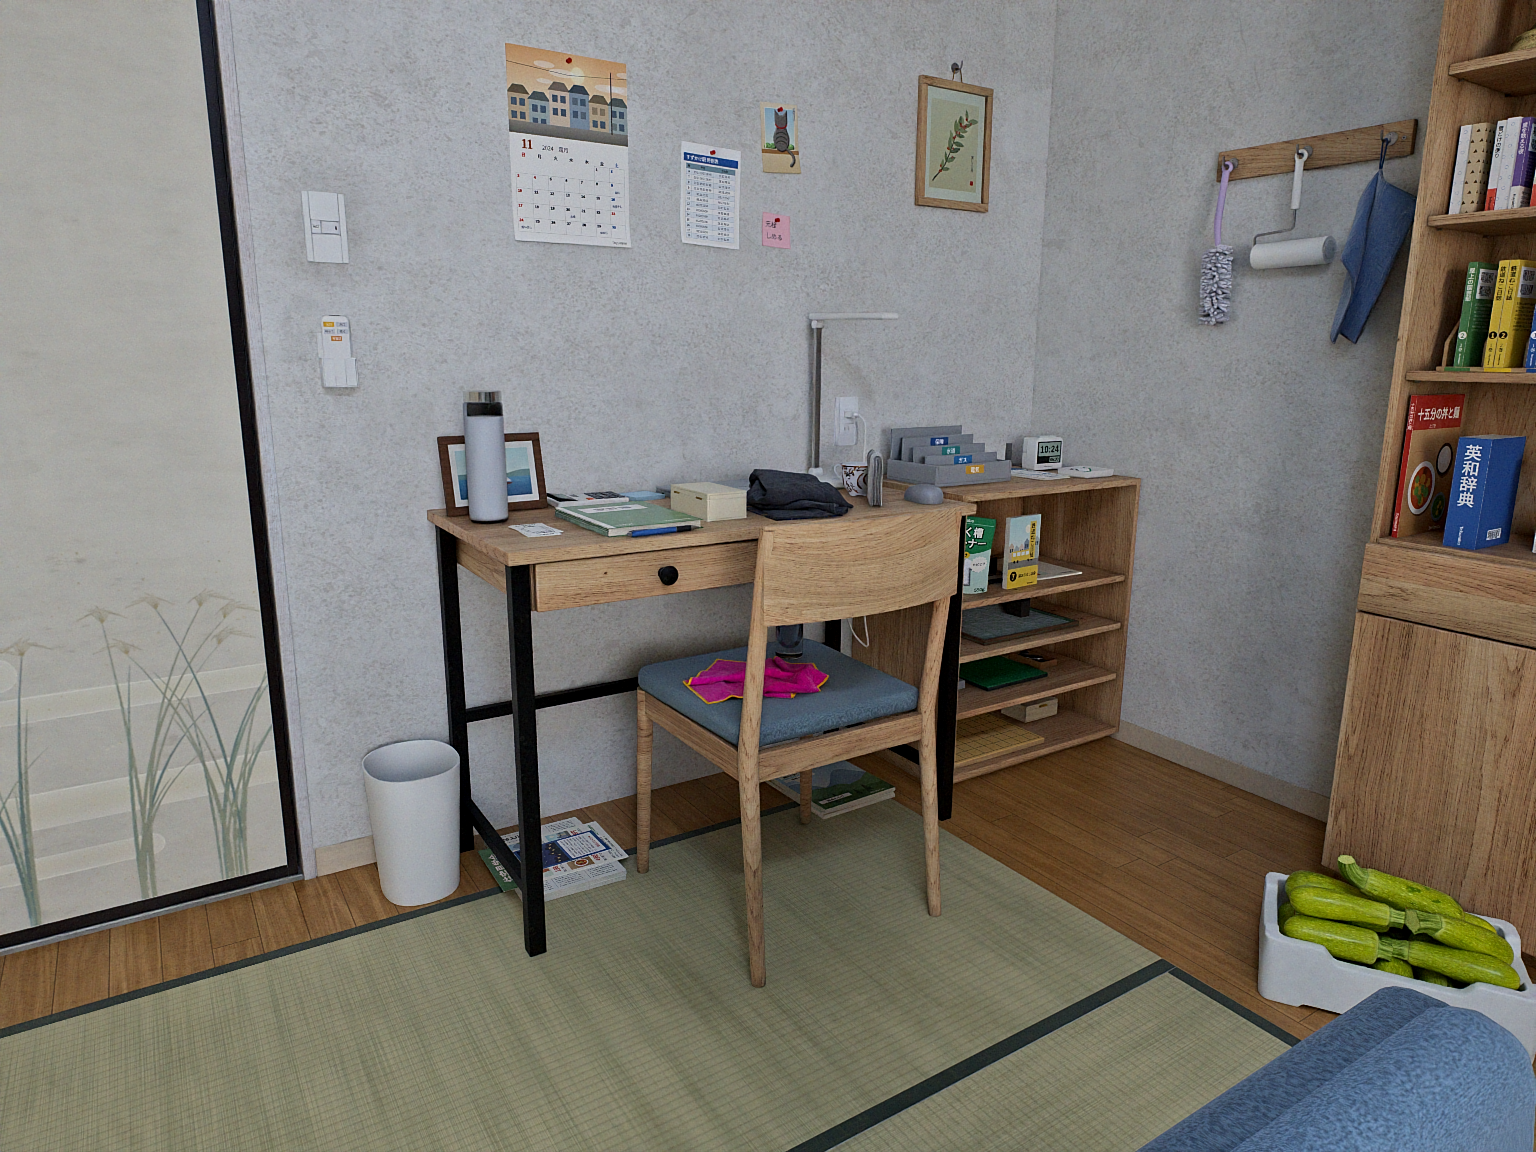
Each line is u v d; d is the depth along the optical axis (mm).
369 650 1946
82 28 1557
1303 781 2273
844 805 2251
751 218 2232
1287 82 2131
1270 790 2335
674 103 2084
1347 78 2029
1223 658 2409
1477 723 1686
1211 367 2352
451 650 1974
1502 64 1584
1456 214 1658
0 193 1539
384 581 1938
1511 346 1678
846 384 2461
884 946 1754
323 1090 1403
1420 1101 538
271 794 1920
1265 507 2277
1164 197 2407
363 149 1780
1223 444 2348
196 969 1672
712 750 1686
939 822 2216
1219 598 2401
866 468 2145
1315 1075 563
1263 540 2290
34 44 1529
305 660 1885
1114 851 2095
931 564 1643
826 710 1696
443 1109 1370
